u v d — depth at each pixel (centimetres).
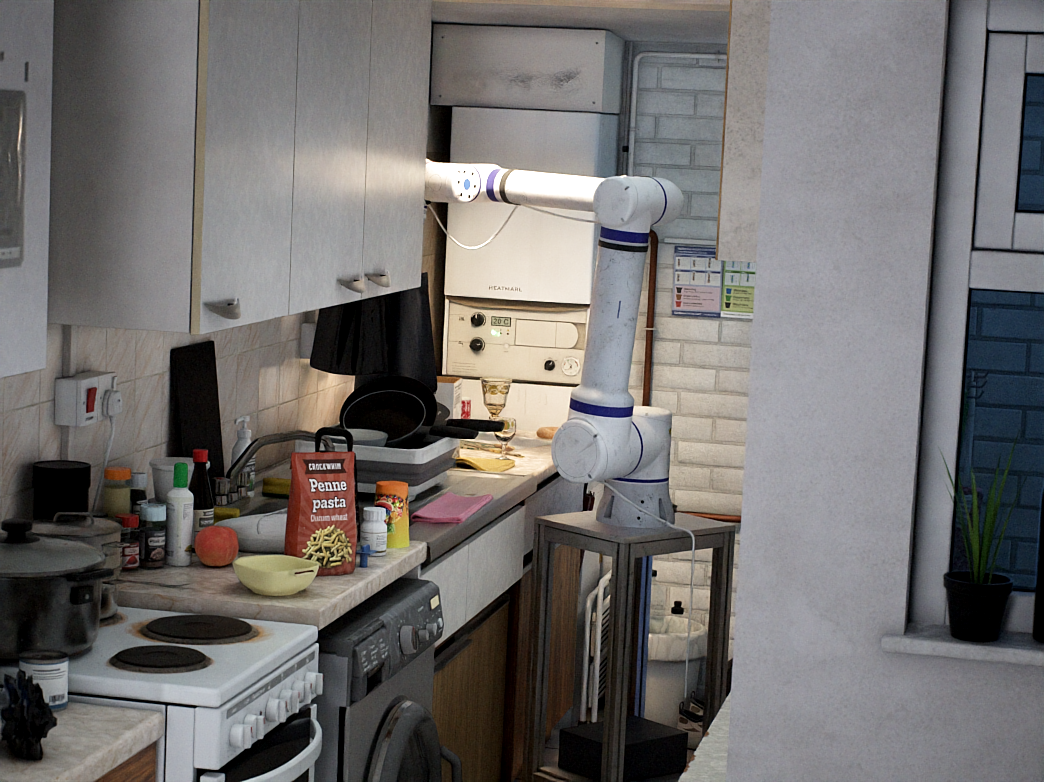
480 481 560.3
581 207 574.7
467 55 667.6
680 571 702.8
